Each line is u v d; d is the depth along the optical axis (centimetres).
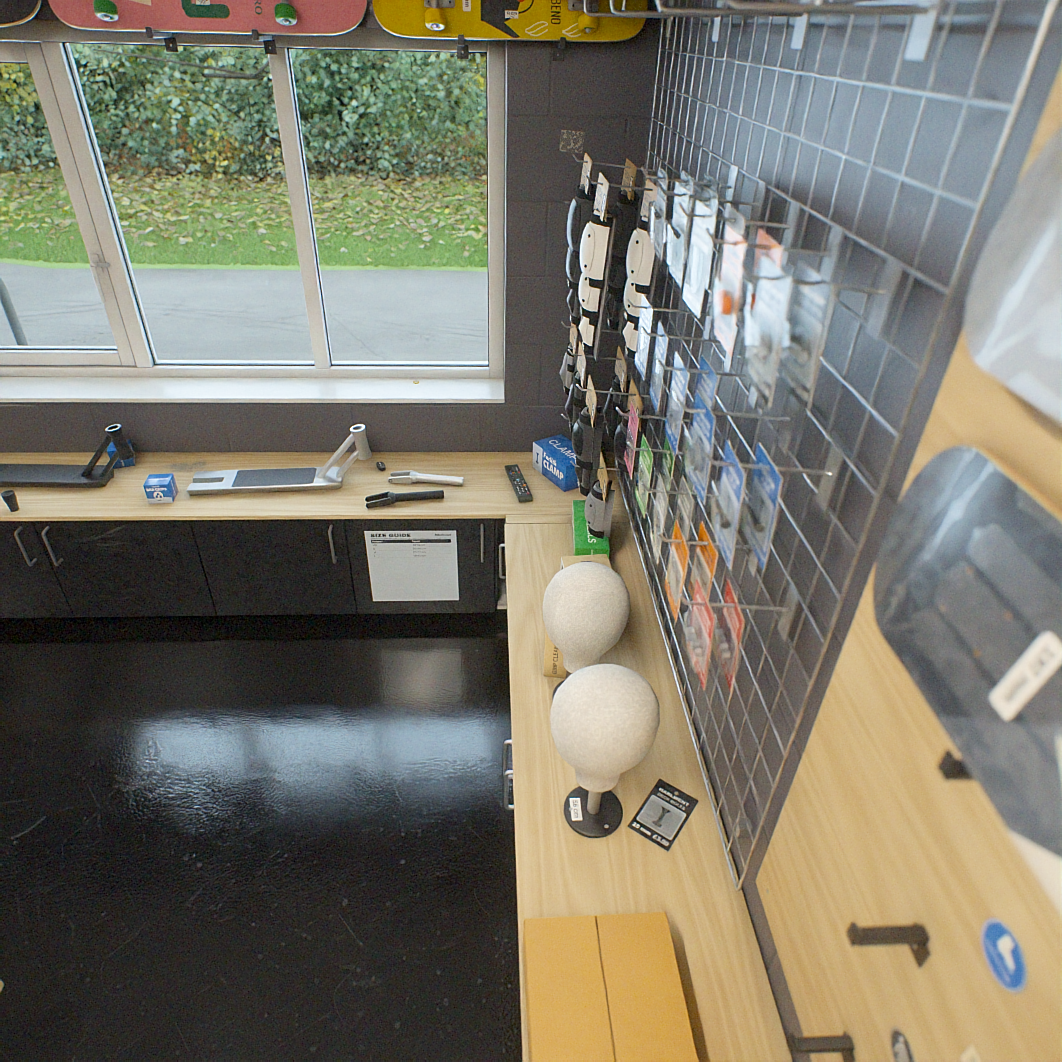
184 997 162.7
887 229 79.3
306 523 236.2
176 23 183.9
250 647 253.0
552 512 236.1
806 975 103.3
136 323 252.3
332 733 223.5
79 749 216.6
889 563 72.5
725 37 141.7
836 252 89.1
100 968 167.2
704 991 120.0
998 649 55.8
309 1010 161.1
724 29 142.3
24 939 172.1
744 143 131.6
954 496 63.9
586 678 125.5
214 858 189.6
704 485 104.9
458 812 202.1
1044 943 58.7
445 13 186.8
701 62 157.7
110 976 165.9
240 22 184.4
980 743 56.4
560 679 176.2
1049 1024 58.2
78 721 225.1
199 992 163.6
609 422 207.7
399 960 170.1
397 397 253.9
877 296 79.8
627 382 200.2
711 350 151.9
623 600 149.9
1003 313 53.8
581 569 149.5
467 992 164.8
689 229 126.8
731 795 141.0
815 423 96.3
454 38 189.1
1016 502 57.2
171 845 192.3
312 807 202.4
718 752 148.9
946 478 66.7
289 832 196.1
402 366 267.9
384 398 253.2
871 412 88.4
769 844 116.8
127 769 211.3
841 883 92.8
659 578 199.9
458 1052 155.2
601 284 167.1
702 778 153.9
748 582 130.9
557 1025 107.9
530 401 257.9
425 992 164.6
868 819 86.0
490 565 249.2
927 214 76.9
